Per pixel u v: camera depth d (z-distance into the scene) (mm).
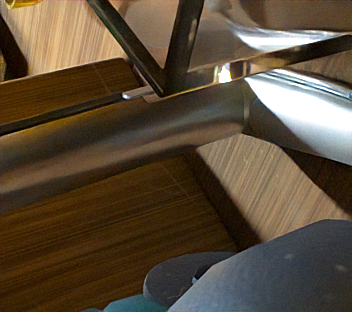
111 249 249
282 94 211
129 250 250
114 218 255
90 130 199
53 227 248
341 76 207
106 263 246
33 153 191
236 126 223
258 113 218
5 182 187
